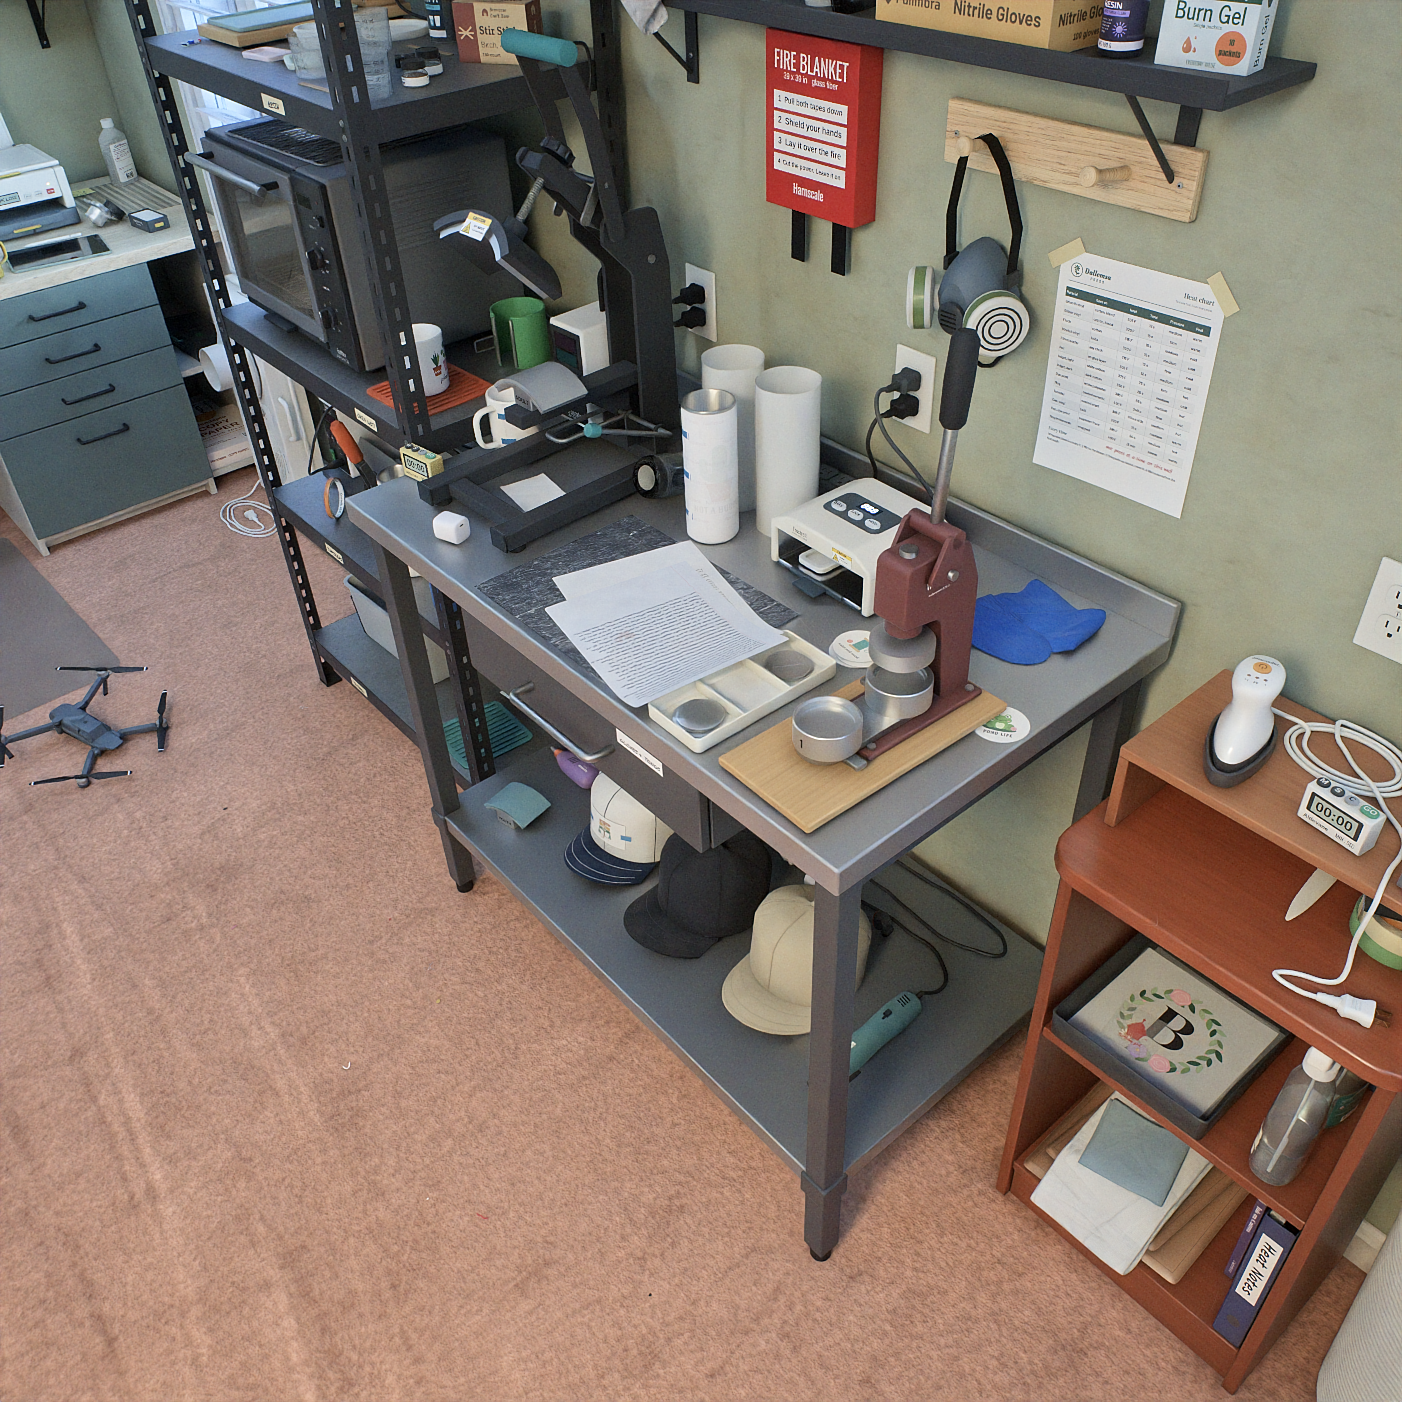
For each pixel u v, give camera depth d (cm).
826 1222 177.9
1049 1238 187.6
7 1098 214.0
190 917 244.6
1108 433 154.2
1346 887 140.7
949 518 176.9
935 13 130.9
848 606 164.8
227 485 381.2
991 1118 203.6
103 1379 177.1
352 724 289.1
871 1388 172.1
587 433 174.6
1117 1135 183.1
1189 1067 160.5
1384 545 133.5
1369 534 134.2
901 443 182.9
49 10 357.0
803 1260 186.5
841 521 164.7
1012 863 205.6
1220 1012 166.8
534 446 195.6
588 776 234.5
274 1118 208.9
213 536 357.8
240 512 368.0
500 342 221.5
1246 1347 162.2
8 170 333.1
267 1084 214.1
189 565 346.1
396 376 192.5
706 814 150.1
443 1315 182.2
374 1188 198.3
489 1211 194.5
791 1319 179.8
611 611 165.6
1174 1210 175.1
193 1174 201.5
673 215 200.1
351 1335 180.5
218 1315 183.5
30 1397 175.6
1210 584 152.5
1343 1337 159.0
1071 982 165.8
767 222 184.3
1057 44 123.4
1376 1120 128.4
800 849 131.8
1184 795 153.2
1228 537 147.7
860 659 155.2
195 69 201.2
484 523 185.2
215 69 195.2
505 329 221.5
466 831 228.8
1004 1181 191.0
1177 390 144.3
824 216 169.0
